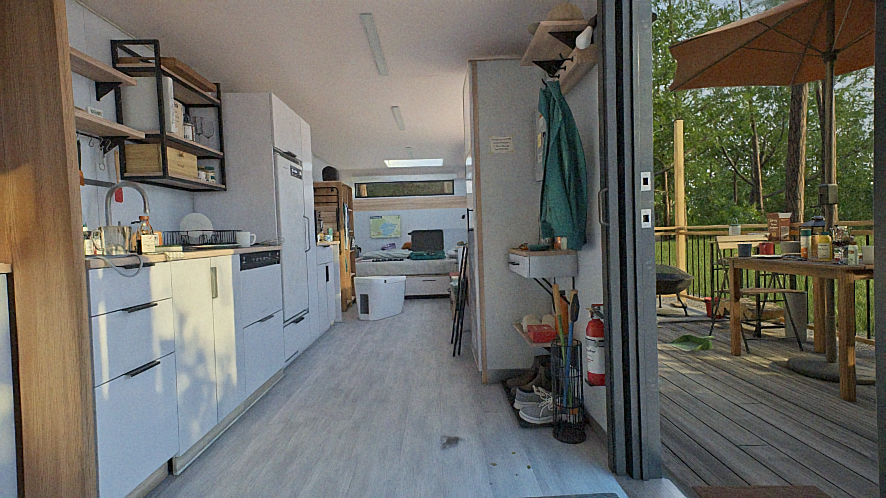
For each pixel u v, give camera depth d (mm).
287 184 3113
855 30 2849
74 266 1286
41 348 1290
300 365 3181
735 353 3056
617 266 1599
